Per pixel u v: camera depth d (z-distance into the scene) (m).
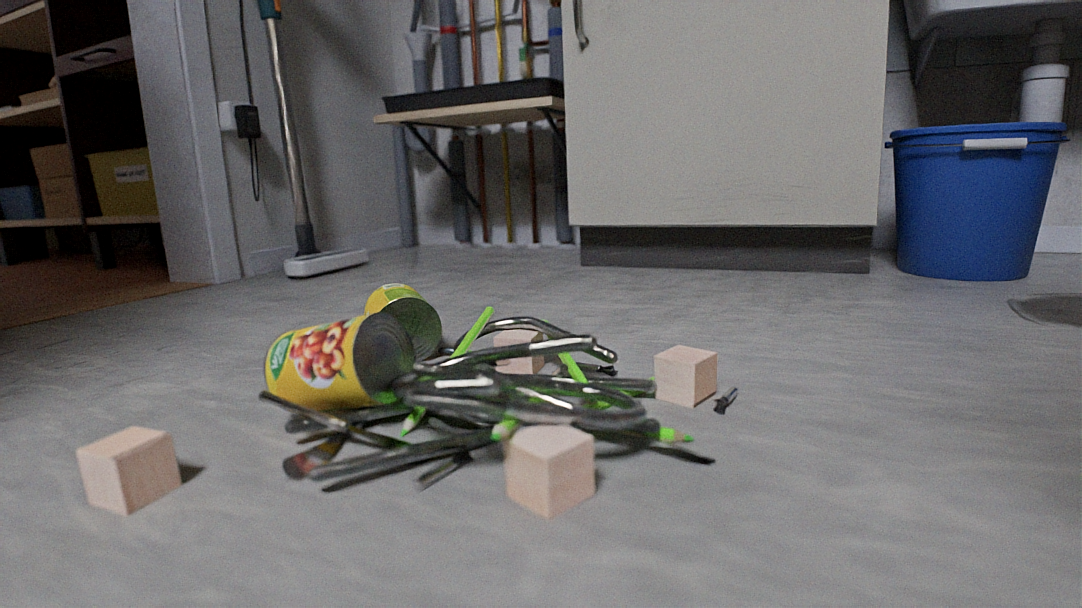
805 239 1.075
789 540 0.309
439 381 0.391
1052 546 0.287
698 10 1.011
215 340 0.779
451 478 0.392
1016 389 0.491
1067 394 0.474
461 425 0.477
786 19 0.958
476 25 1.633
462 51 1.668
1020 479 0.351
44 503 0.373
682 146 1.073
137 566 0.307
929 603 0.256
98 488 0.361
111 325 0.898
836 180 0.980
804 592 0.269
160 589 0.288
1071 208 1.169
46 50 1.885
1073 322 0.678
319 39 1.488
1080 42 1.101
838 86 0.948
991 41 1.163
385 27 1.719
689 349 0.520
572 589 0.281
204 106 1.195
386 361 0.473
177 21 1.140
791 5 0.950
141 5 1.166
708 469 0.388
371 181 1.704
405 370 0.493
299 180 1.329
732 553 0.301
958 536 0.302
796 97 0.978
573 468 0.347
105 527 0.344
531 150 1.576
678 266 1.184
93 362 0.698
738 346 0.654
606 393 0.452
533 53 1.582
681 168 1.082
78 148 1.536
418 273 1.274
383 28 1.712
